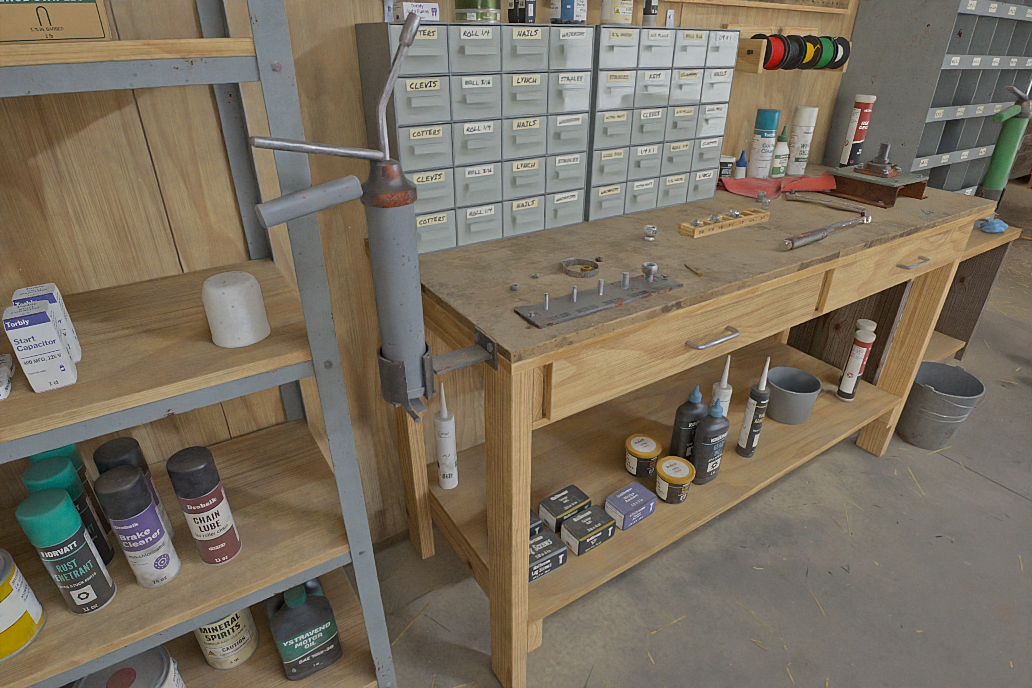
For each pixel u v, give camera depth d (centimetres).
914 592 148.1
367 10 102.7
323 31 100.3
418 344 73.5
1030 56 198.8
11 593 76.0
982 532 166.1
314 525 100.3
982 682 126.2
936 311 169.7
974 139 196.3
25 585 79.4
